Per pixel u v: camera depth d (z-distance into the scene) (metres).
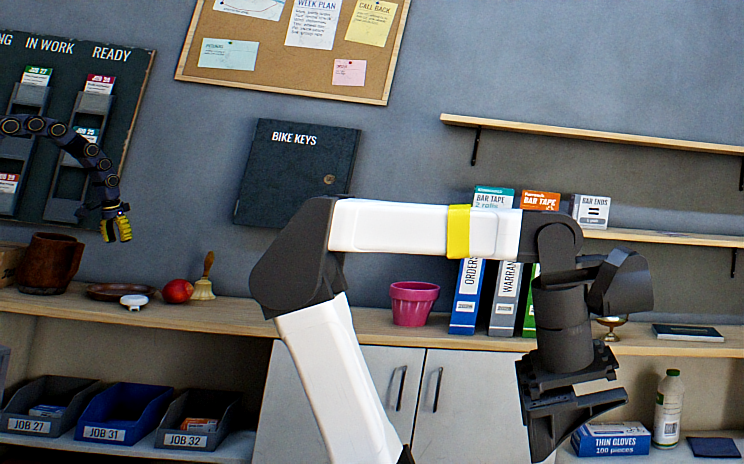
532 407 0.629
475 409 1.781
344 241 0.632
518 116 2.336
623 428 2.036
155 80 2.047
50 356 1.781
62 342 1.799
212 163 2.041
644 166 2.415
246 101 2.109
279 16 2.183
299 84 2.154
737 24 2.643
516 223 0.668
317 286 0.606
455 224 0.662
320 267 0.611
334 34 2.218
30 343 1.763
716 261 2.407
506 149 2.299
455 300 1.877
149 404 1.671
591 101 2.417
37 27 1.981
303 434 1.653
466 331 1.865
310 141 2.058
